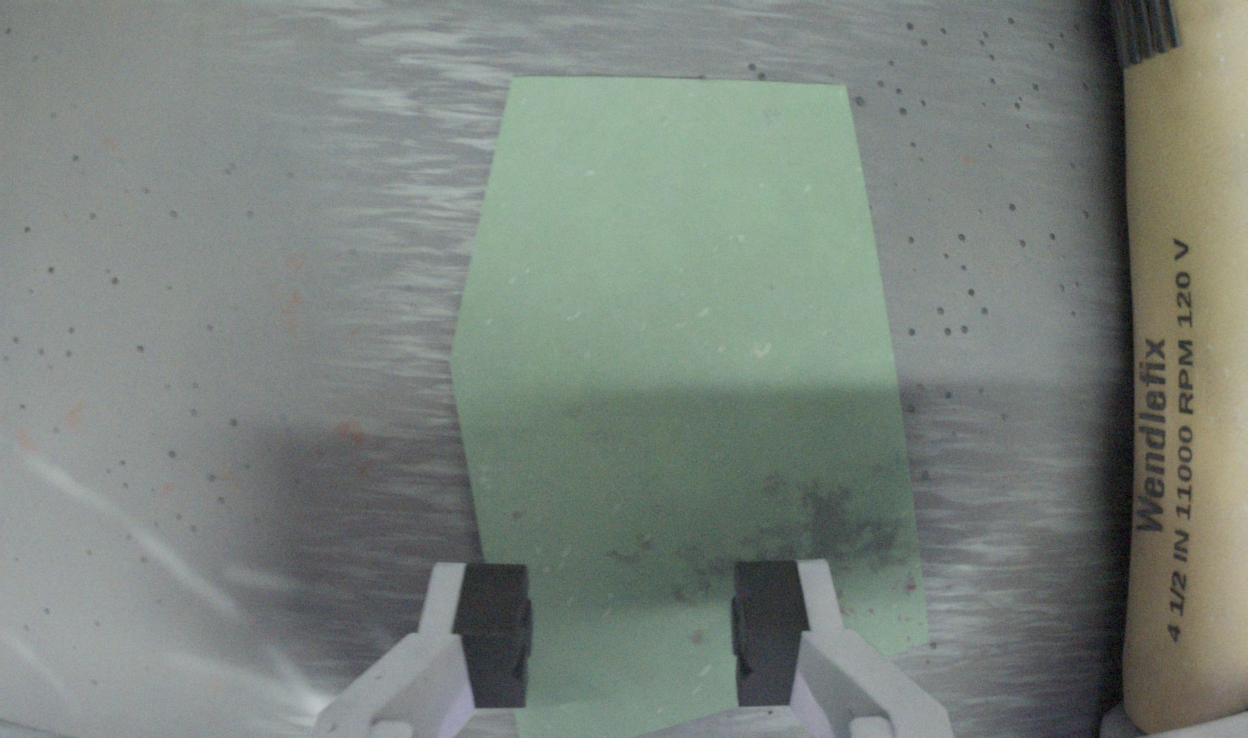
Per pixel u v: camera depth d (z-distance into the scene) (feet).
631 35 0.612
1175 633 0.536
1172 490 0.546
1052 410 0.647
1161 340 0.555
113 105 0.587
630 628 0.625
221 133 0.595
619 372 0.616
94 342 0.595
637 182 0.611
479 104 0.607
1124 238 0.646
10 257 0.586
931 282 0.636
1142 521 0.587
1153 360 0.567
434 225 0.609
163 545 0.605
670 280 0.615
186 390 0.601
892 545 0.636
